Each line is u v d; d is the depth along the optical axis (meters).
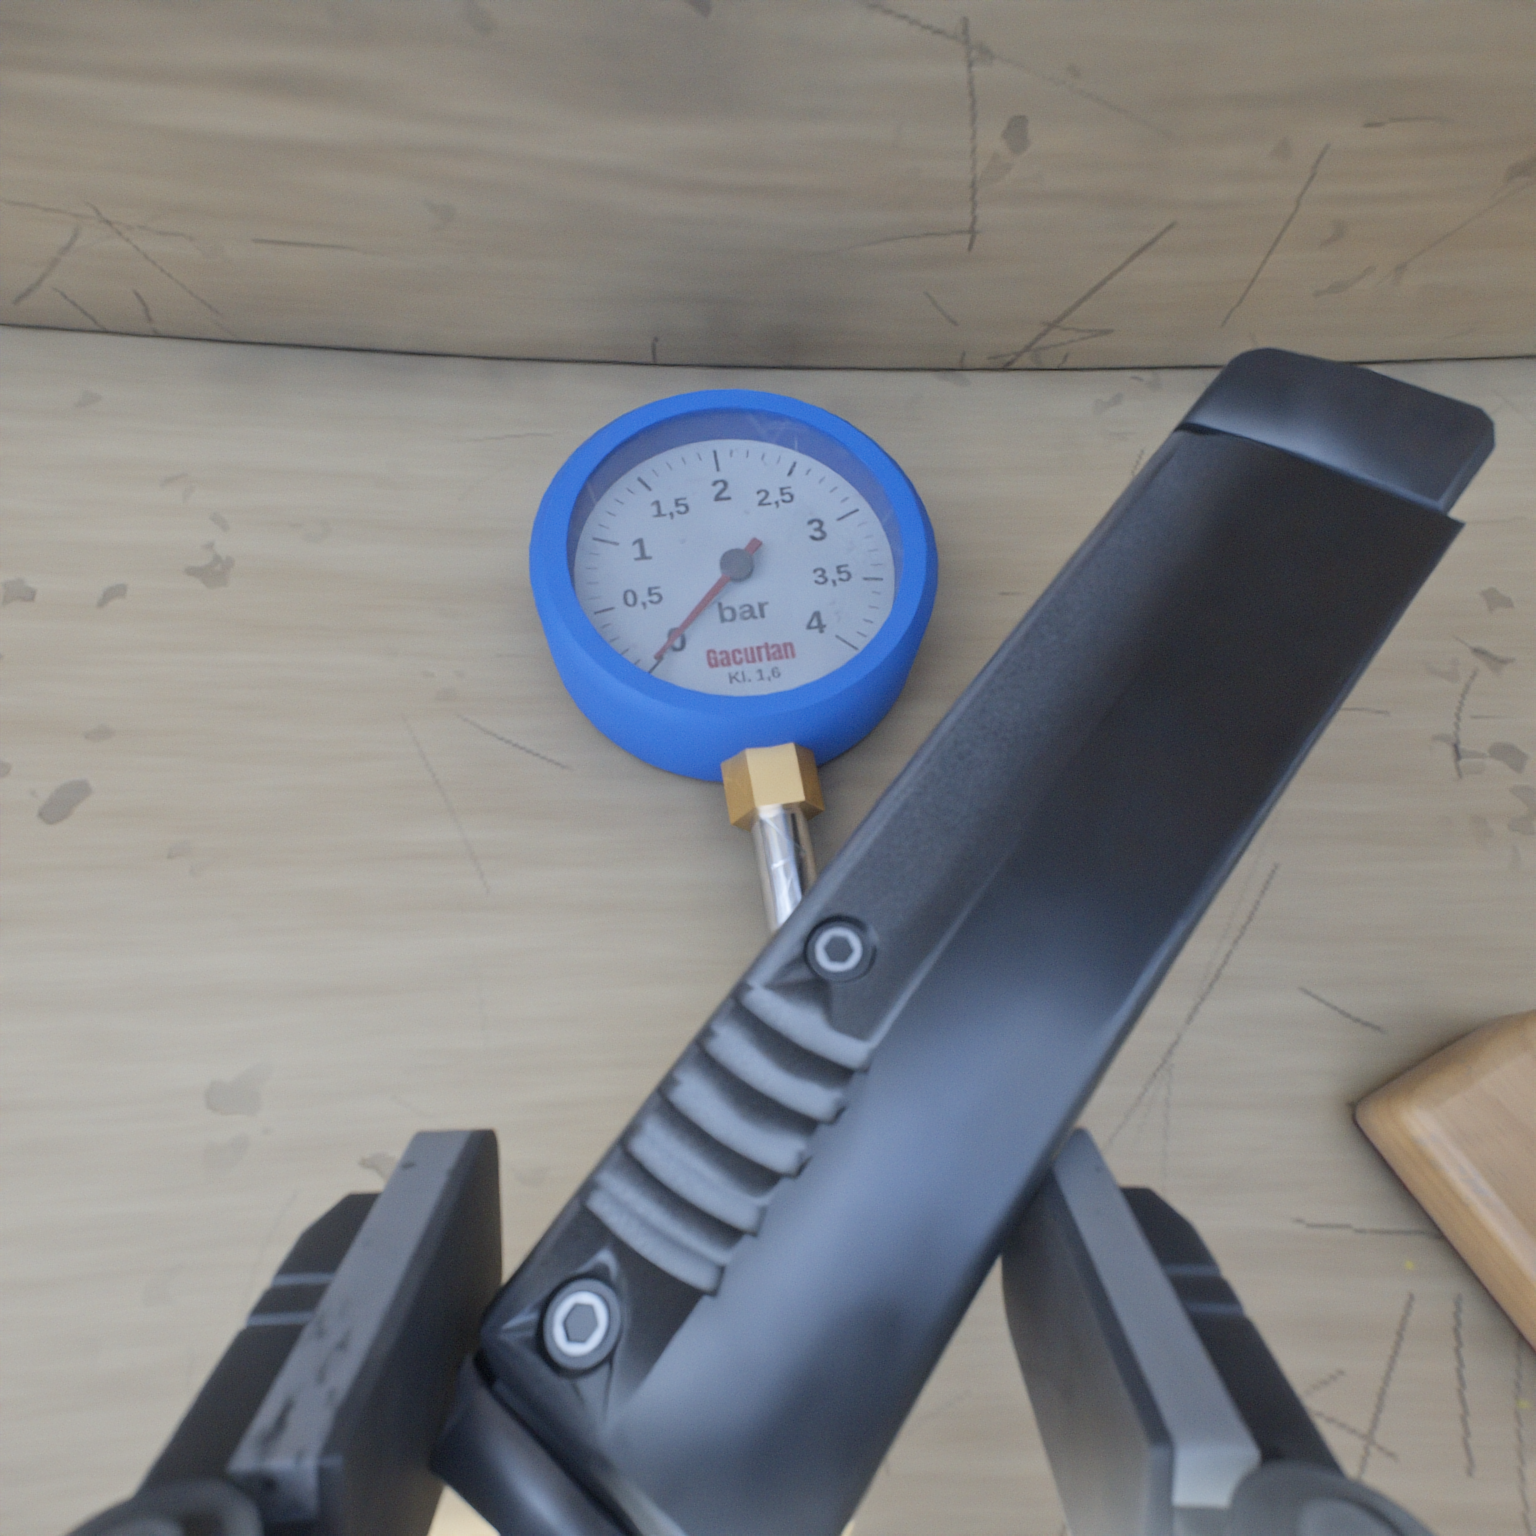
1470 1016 0.175
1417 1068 0.163
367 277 0.191
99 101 0.165
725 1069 0.101
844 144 0.170
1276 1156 0.165
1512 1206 0.148
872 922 0.106
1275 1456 0.077
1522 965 0.178
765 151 0.171
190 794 0.175
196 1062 0.161
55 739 0.177
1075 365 0.215
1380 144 0.176
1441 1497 0.152
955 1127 0.096
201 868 0.171
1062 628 0.121
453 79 0.160
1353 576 0.120
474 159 0.171
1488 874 0.184
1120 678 0.116
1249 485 0.127
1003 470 0.208
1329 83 0.167
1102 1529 0.082
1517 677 0.197
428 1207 0.093
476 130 0.167
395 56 0.158
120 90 0.163
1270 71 0.164
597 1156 0.159
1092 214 0.184
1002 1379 0.152
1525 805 0.188
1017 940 0.103
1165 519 0.127
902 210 0.181
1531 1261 0.147
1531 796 0.189
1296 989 0.174
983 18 0.155
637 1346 0.090
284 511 0.194
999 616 0.196
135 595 0.187
